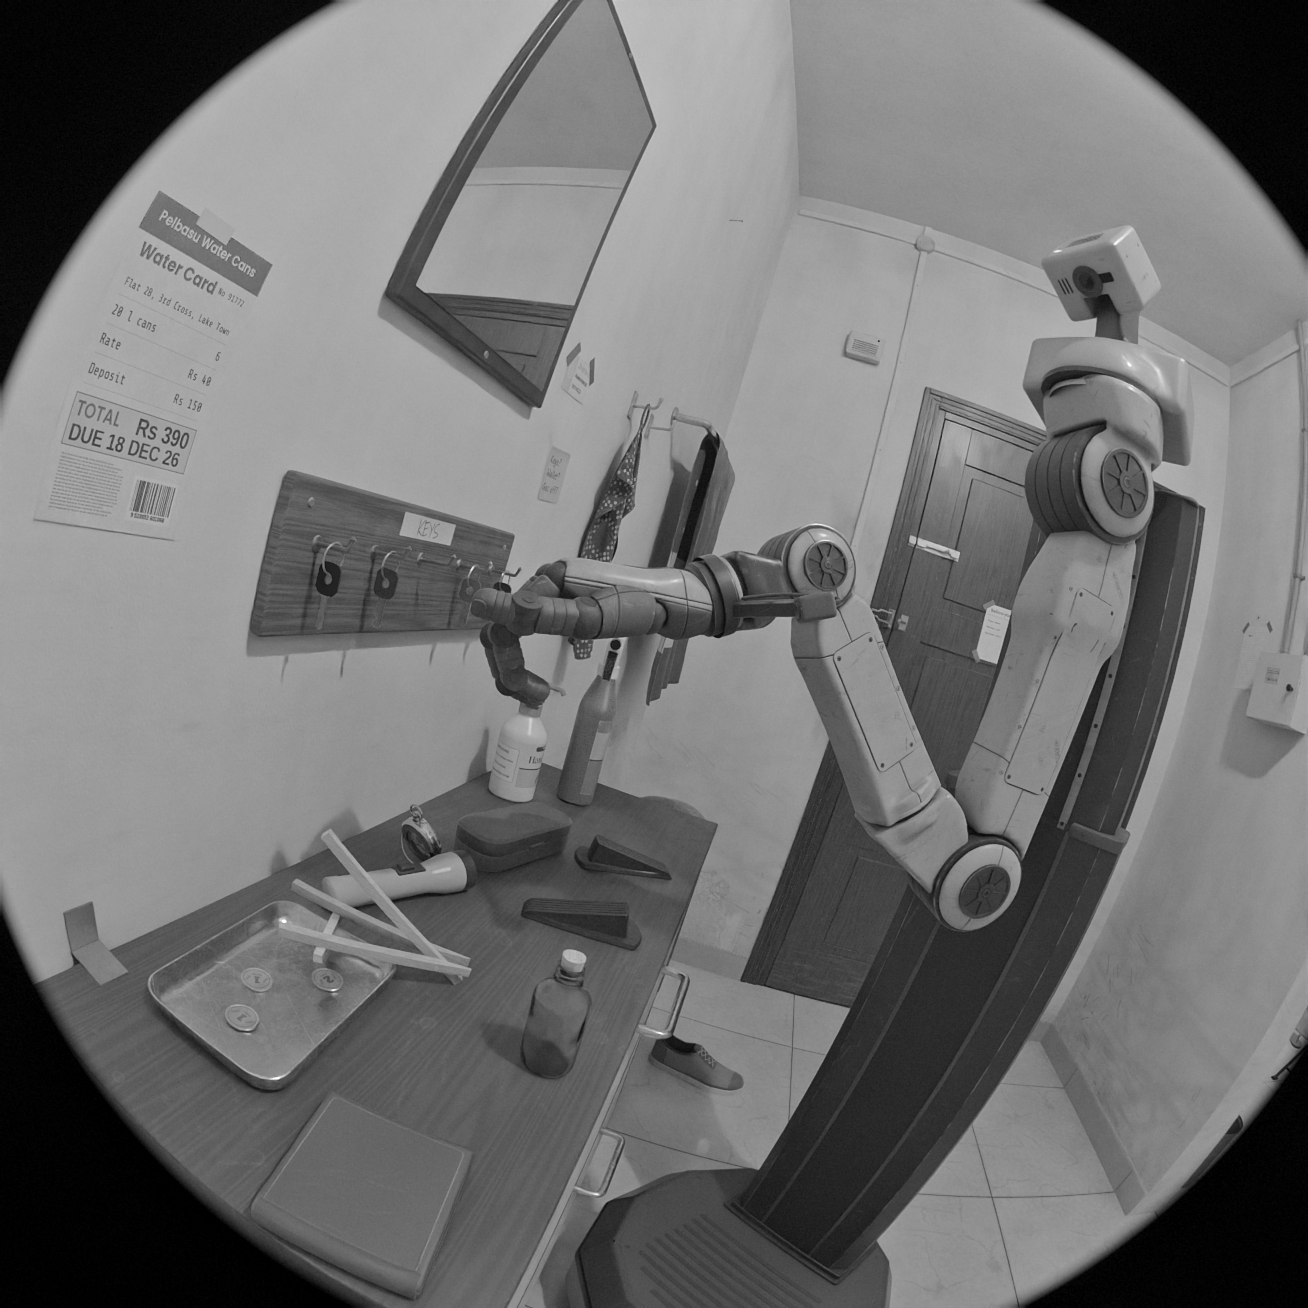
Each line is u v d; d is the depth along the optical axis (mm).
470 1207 239
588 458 1019
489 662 462
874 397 2039
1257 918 1133
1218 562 1827
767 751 2141
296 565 436
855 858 2117
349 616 525
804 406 2077
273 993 338
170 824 360
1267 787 1287
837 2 981
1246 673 1537
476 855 647
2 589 188
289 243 315
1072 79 924
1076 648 546
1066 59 863
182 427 296
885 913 2101
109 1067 191
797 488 2093
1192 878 1527
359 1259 162
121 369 230
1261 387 1545
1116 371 497
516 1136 310
